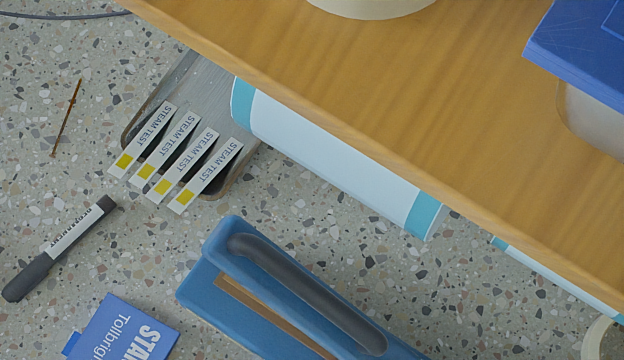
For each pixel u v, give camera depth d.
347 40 0.437
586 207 0.408
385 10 0.432
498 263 0.871
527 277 0.867
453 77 0.430
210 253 0.643
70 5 0.967
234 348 0.846
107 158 0.909
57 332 0.852
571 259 0.401
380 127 0.422
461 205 0.415
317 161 0.589
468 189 0.412
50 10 0.965
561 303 0.858
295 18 0.441
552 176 0.413
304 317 0.661
